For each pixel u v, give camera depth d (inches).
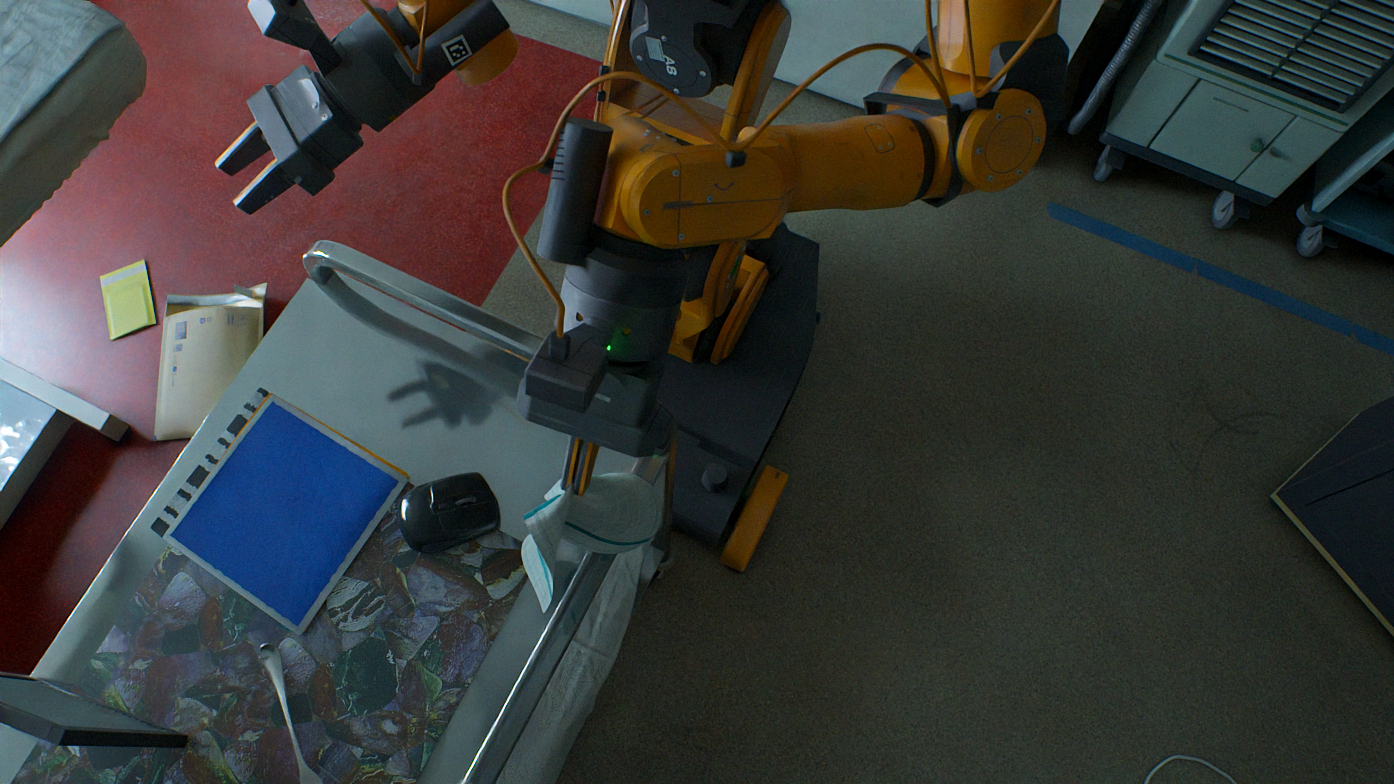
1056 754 60.11
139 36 85.31
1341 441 64.87
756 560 65.45
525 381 21.37
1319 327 73.79
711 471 57.71
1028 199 78.34
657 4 31.86
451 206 77.15
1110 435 69.57
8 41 49.57
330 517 36.32
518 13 86.28
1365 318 74.24
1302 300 74.83
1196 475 68.30
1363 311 74.52
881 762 59.94
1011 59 20.99
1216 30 59.98
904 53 21.14
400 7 28.15
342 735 33.22
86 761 32.52
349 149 29.58
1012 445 69.15
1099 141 81.19
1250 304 74.55
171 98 82.05
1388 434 56.41
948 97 23.23
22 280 74.04
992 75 23.84
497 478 37.46
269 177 28.99
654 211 21.74
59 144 49.59
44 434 64.84
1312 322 73.97
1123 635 63.37
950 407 70.34
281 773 32.60
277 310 73.03
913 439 69.26
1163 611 64.06
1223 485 67.99
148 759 32.64
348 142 29.29
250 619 34.87
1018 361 72.01
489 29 27.60
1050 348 72.52
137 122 80.91
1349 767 59.54
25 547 64.77
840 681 62.10
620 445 25.87
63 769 32.37
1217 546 66.03
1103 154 77.53
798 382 67.08
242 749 32.90
